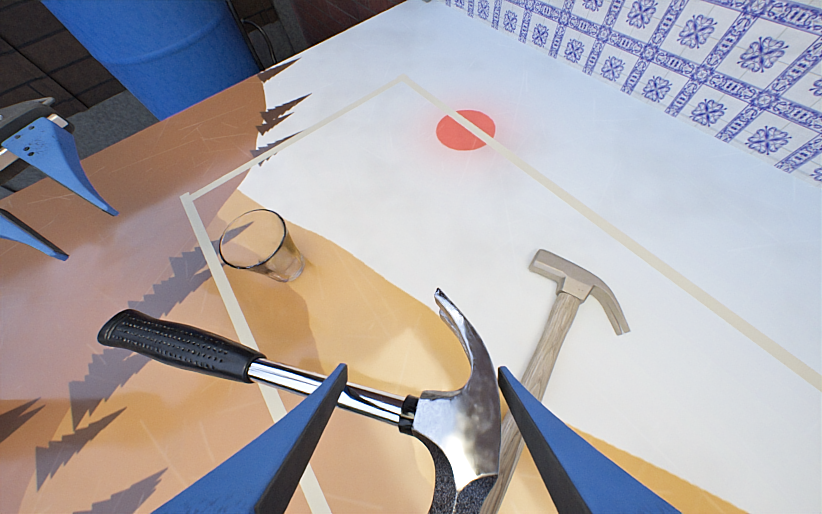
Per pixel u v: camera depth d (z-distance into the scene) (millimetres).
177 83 1042
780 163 435
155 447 354
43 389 403
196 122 653
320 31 1746
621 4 478
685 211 424
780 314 348
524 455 312
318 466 327
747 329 345
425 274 422
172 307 441
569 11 547
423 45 699
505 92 588
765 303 356
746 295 362
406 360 370
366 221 477
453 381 353
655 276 385
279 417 355
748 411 309
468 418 132
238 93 689
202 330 210
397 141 556
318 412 115
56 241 530
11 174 258
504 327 376
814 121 386
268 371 176
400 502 305
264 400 366
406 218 471
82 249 515
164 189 563
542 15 591
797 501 274
